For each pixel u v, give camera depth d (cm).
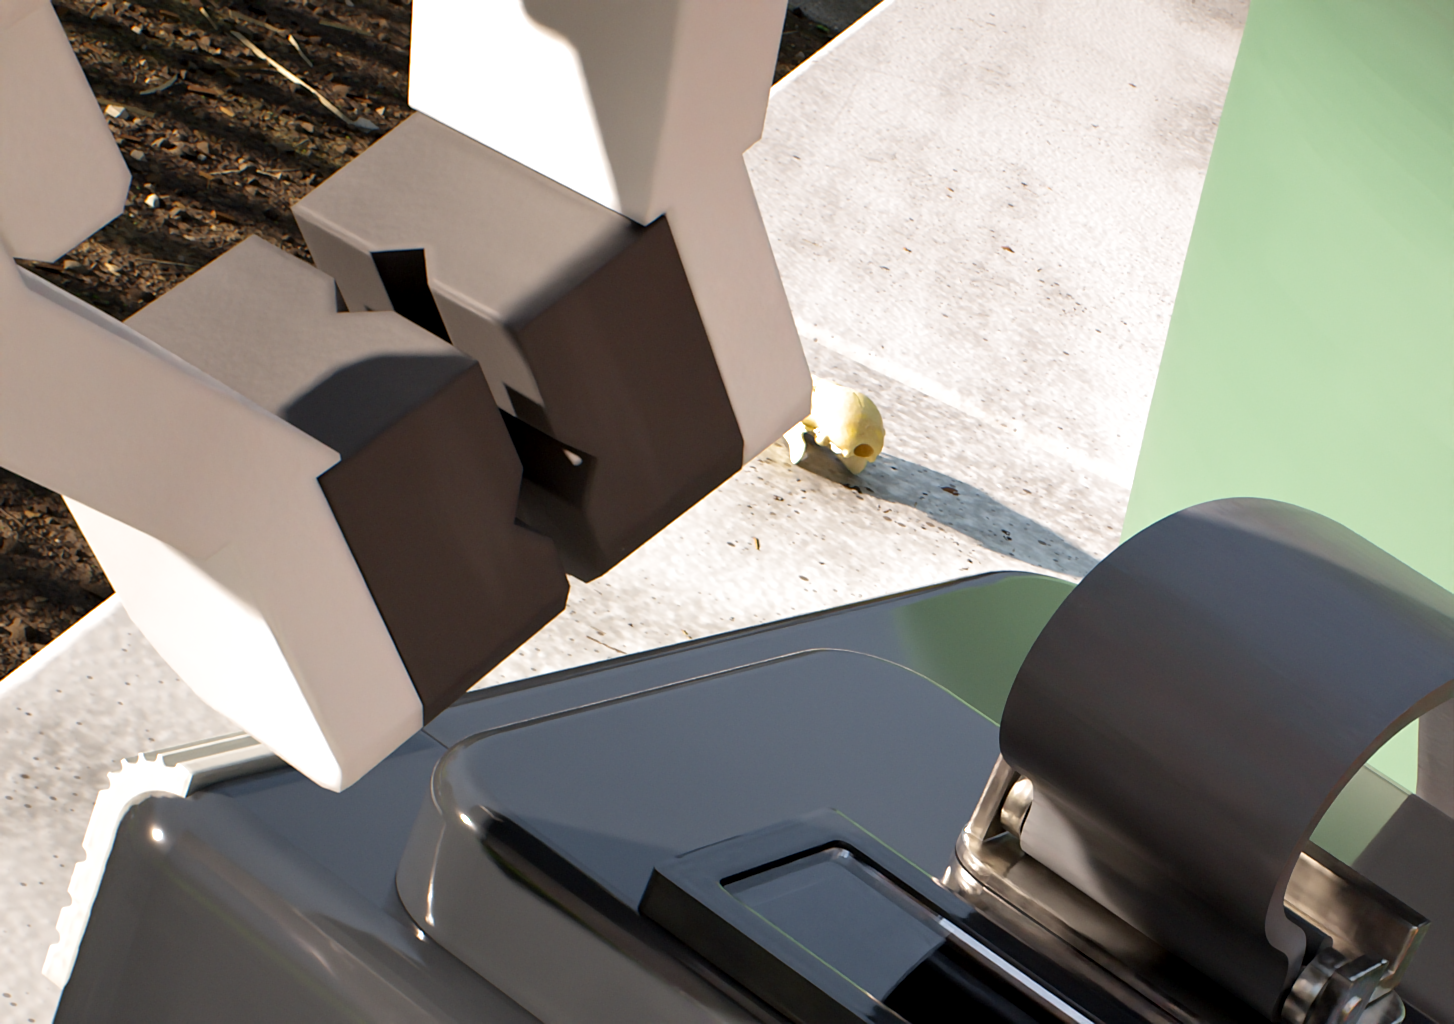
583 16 15.3
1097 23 93.5
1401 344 31.7
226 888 17.6
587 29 15.3
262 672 15.4
